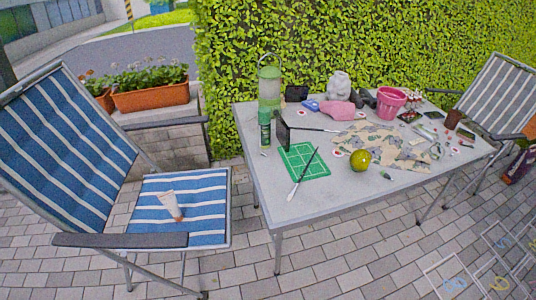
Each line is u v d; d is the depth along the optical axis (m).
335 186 0.647
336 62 1.482
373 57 1.532
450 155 0.757
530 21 1.709
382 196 0.616
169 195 0.746
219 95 1.394
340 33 1.426
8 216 1.131
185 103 1.351
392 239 1.206
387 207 1.408
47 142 0.543
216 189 0.944
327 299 0.960
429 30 1.498
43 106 0.557
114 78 1.199
